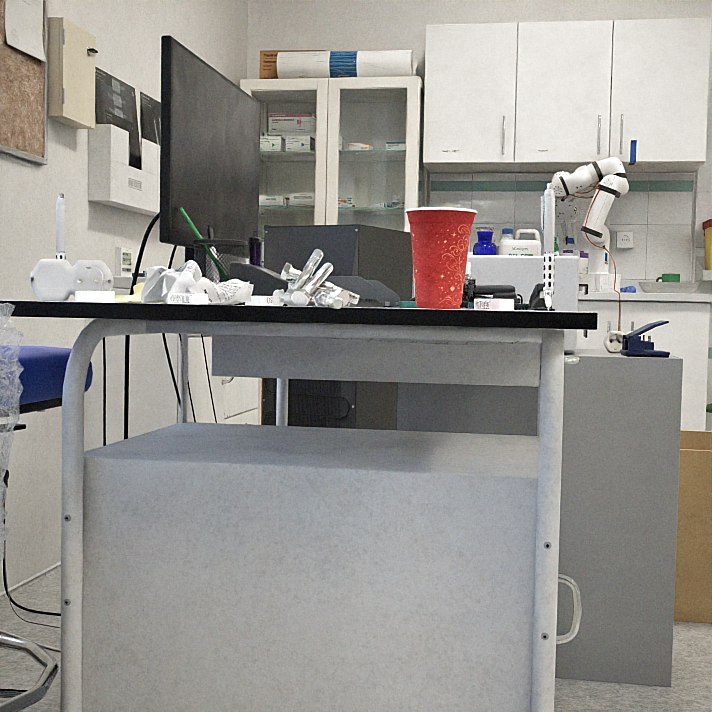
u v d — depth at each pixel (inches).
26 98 113.37
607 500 89.99
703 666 95.34
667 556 89.36
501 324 42.14
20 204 113.69
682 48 172.59
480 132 178.88
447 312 42.48
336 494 47.48
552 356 45.65
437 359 65.34
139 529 49.19
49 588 116.96
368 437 59.04
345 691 47.86
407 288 121.22
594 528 90.29
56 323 123.02
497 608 46.48
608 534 90.12
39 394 54.03
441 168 187.47
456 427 91.91
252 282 56.75
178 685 49.24
